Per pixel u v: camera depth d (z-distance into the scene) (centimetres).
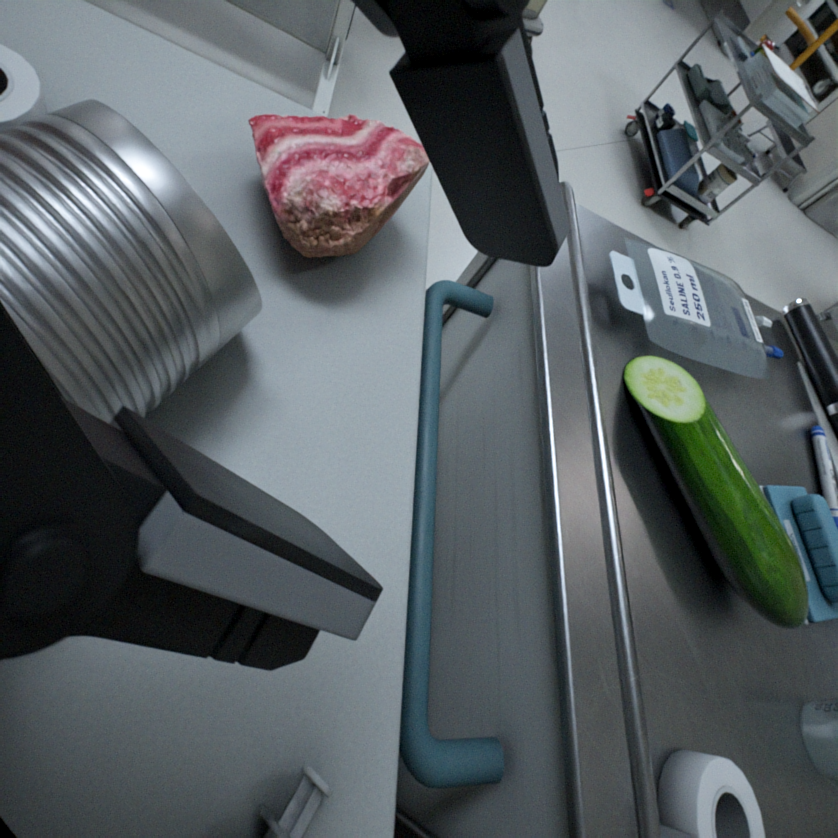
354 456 26.1
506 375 40.1
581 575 27.8
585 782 23.0
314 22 140.6
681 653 29.0
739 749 28.2
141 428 5.1
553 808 25.0
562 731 24.3
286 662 6.0
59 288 13.7
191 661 19.2
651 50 366.5
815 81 673.0
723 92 245.9
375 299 31.1
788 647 33.9
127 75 28.9
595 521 29.9
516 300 41.5
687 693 28.0
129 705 17.9
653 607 29.4
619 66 318.6
